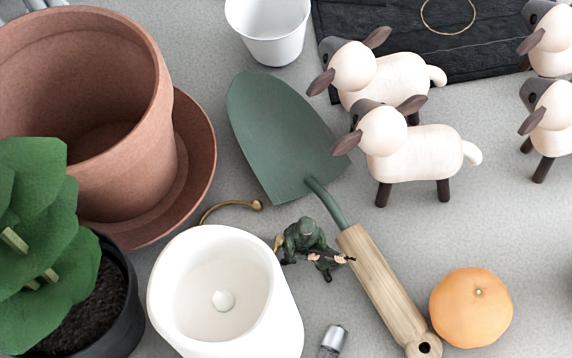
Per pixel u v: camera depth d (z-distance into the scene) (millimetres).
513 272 567
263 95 617
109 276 485
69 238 393
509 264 570
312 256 507
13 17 663
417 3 675
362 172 602
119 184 504
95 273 437
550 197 596
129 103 584
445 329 510
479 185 599
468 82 643
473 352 539
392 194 594
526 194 597
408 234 579
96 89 571
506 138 619
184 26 663
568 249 577
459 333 505
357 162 606
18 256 388
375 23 664
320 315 549
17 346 417
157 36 657
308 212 585
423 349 539
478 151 556
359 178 600
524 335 546
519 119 628
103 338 452
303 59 650
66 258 439
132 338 511
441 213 588
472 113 629
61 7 510
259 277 466
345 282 561
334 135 617
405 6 673
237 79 621
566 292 561
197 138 597
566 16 540
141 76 545
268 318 422
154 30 660
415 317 523
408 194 594
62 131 578
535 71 600
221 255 470
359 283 560
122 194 521
